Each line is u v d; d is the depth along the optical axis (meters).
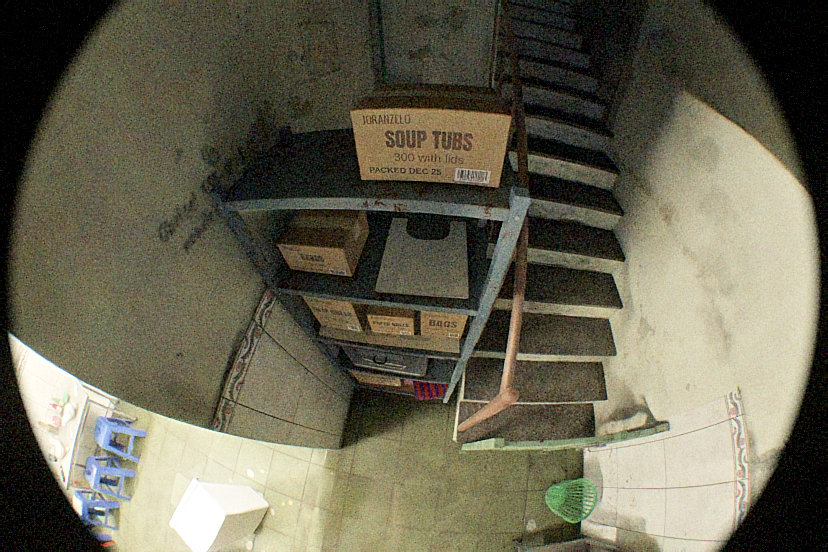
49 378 0.679
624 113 1.163
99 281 0.225
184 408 0.406
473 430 1.418
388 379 1.526
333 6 0.707
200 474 1.249
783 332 0.249
